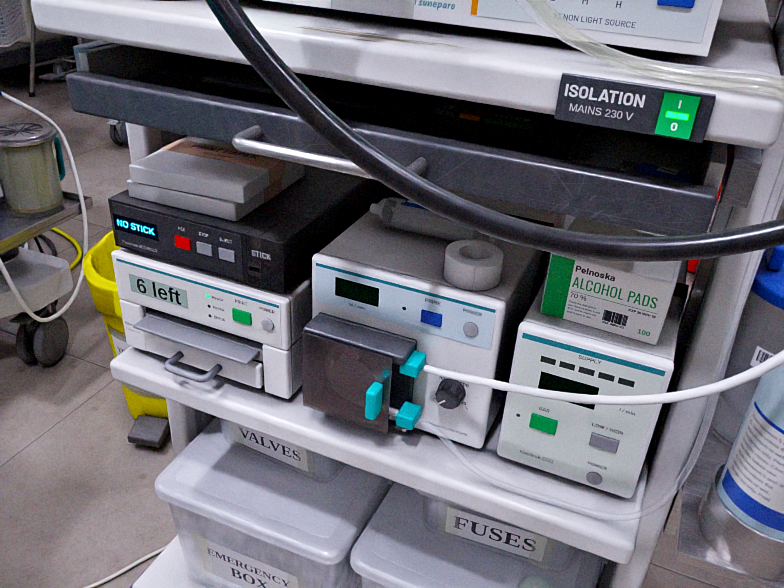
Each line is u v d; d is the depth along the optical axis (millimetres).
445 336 631
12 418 1544
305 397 694
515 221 339
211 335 736
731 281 569
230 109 554
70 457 1451
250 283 680
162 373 769
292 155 505
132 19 547
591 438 614
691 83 420
